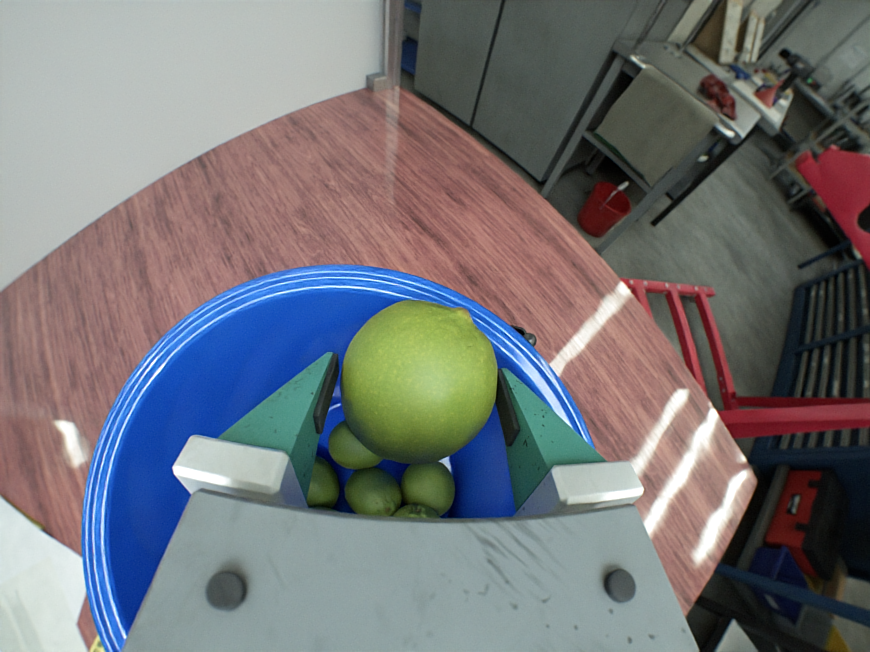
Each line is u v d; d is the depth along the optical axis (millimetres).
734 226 1918
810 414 619
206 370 154
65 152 303
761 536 893
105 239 411
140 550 109
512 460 100
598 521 51
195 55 341
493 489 242
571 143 1188
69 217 375
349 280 150
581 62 917
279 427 75
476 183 539
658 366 463
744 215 2034
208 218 449
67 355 336
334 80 559
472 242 490
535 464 83
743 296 1634
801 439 1014
